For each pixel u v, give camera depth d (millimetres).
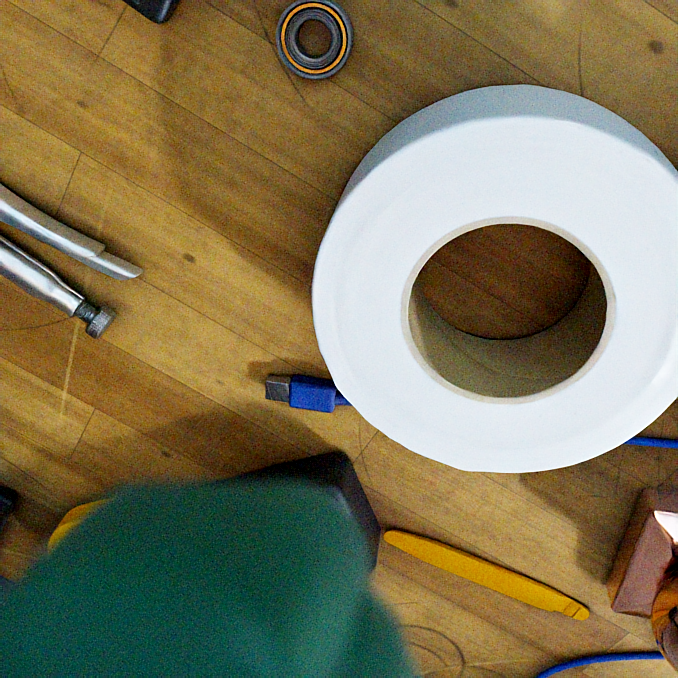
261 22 319
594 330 318
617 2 296
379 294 312
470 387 331
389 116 330
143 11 309
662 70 305
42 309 404
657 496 393
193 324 394
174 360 407
